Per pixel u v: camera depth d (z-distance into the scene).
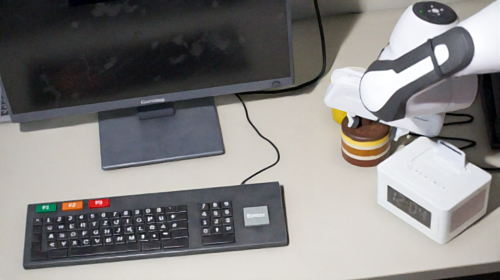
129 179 1.842
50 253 1.692
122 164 1.855
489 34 1.325
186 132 1.908
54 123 1.976
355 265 1.651
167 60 1.792
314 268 1.653
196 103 1.970
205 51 1.790
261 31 1.775
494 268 1.648
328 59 2.067
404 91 1.451
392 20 2.154
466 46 1.341
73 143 1.928
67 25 1.711
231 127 1.930
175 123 1.930
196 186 1.816
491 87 1.904
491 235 1.678
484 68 1.355
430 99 1.503
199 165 1.857
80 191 1.828
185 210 1.738
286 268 1.657
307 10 2.170
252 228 1.707
